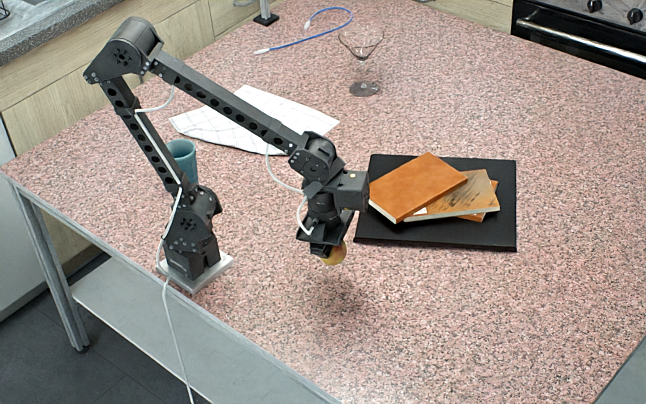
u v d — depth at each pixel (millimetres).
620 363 1665
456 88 2397
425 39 2602
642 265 1852
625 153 2137
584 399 1609
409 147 2213
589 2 2498
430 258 1911
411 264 1901
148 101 2453
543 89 2366
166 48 2838
